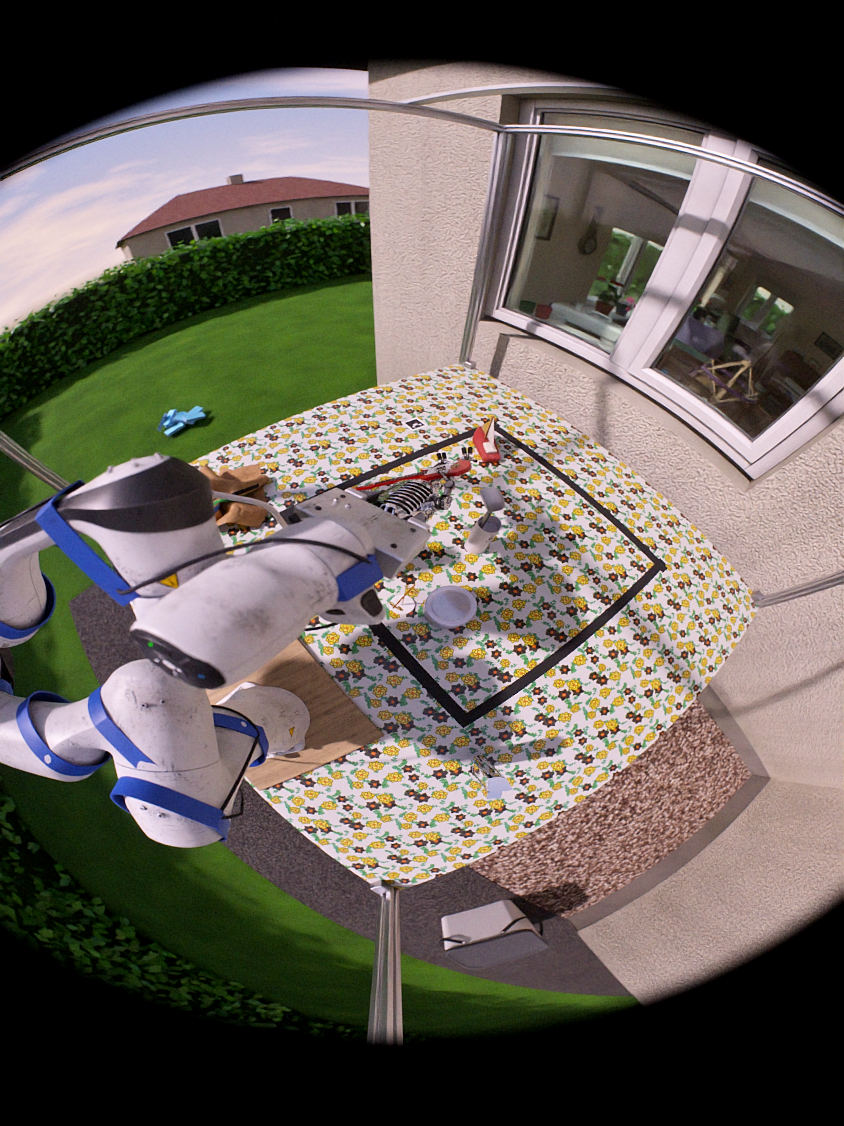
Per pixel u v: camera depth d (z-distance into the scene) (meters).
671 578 0.683
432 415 0.898
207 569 0.213
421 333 1.171
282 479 0.791
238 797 1.020
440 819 0.457
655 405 0.753
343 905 0.718
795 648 0.622
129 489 0.172
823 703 0.505
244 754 0.309
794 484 0.468
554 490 0.786
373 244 0.840
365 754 0.524
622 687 0.574
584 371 0.805
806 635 0.571
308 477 0.793
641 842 0.833
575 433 0.886
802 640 0.589
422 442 0.847
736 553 0.737
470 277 0.757
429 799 0.480
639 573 0.689
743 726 0.942
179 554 0.210
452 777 0.502
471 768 0.475
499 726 0.549
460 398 0.939
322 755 0.512
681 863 0.612
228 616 0.178
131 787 0.166
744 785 0.882
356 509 0.352
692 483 0.754
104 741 0.189
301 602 0.221
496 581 0.680
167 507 0.188
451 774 0.506
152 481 0.181
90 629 1.335
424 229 0.648
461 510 0.754
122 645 1.312
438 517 0.746
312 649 0.615
